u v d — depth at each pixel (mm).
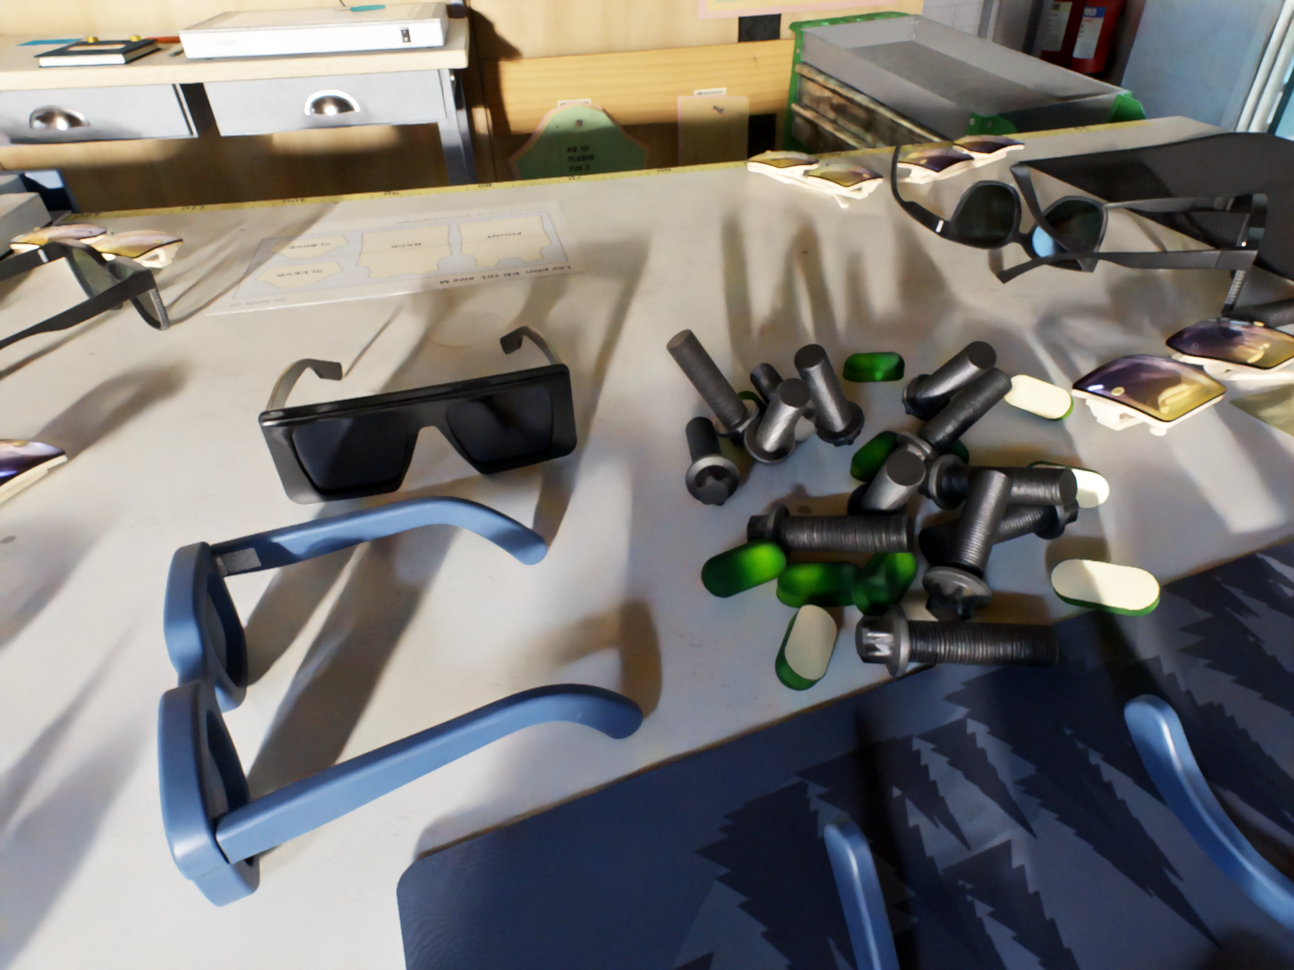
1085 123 1619
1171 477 406
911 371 507
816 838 256
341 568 376
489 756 289
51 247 620
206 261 724
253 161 2196
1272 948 227
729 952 230
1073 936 230
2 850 270
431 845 262
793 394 369
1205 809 238
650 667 319
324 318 613
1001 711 292
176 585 287
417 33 1611
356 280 673
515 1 2087
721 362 529
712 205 802
